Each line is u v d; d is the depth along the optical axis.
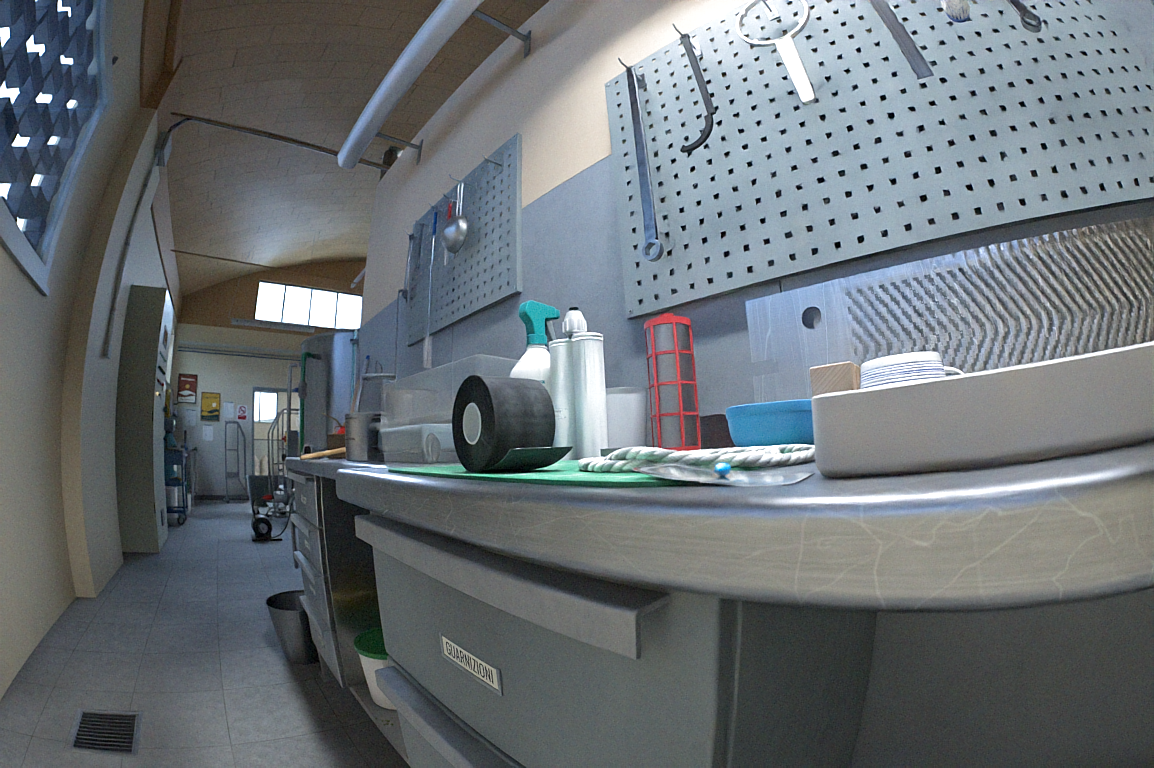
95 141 1.154
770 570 0.132
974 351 0.380
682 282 0.773
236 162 3.699
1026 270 0.327
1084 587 0.056
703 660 0.171
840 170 0.561
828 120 0.567
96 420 1.728
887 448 0.144
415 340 1.574
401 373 1.699
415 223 1.689
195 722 0.785
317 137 4.144
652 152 0.831
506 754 0.279
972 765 0.311
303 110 3.521
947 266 0.405
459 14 1.022
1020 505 0.078
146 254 3.044
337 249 7.915
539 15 1.227
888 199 0.509
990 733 0.312
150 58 1.366
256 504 5.149
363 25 2.719
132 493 2.442
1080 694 0.216
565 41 1.103
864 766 0.444
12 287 0.695
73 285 1.379
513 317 1.164
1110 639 0.207
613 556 0.181
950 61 0.396
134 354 2.589
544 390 0.369
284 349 7.590
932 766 0.361
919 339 0.432
